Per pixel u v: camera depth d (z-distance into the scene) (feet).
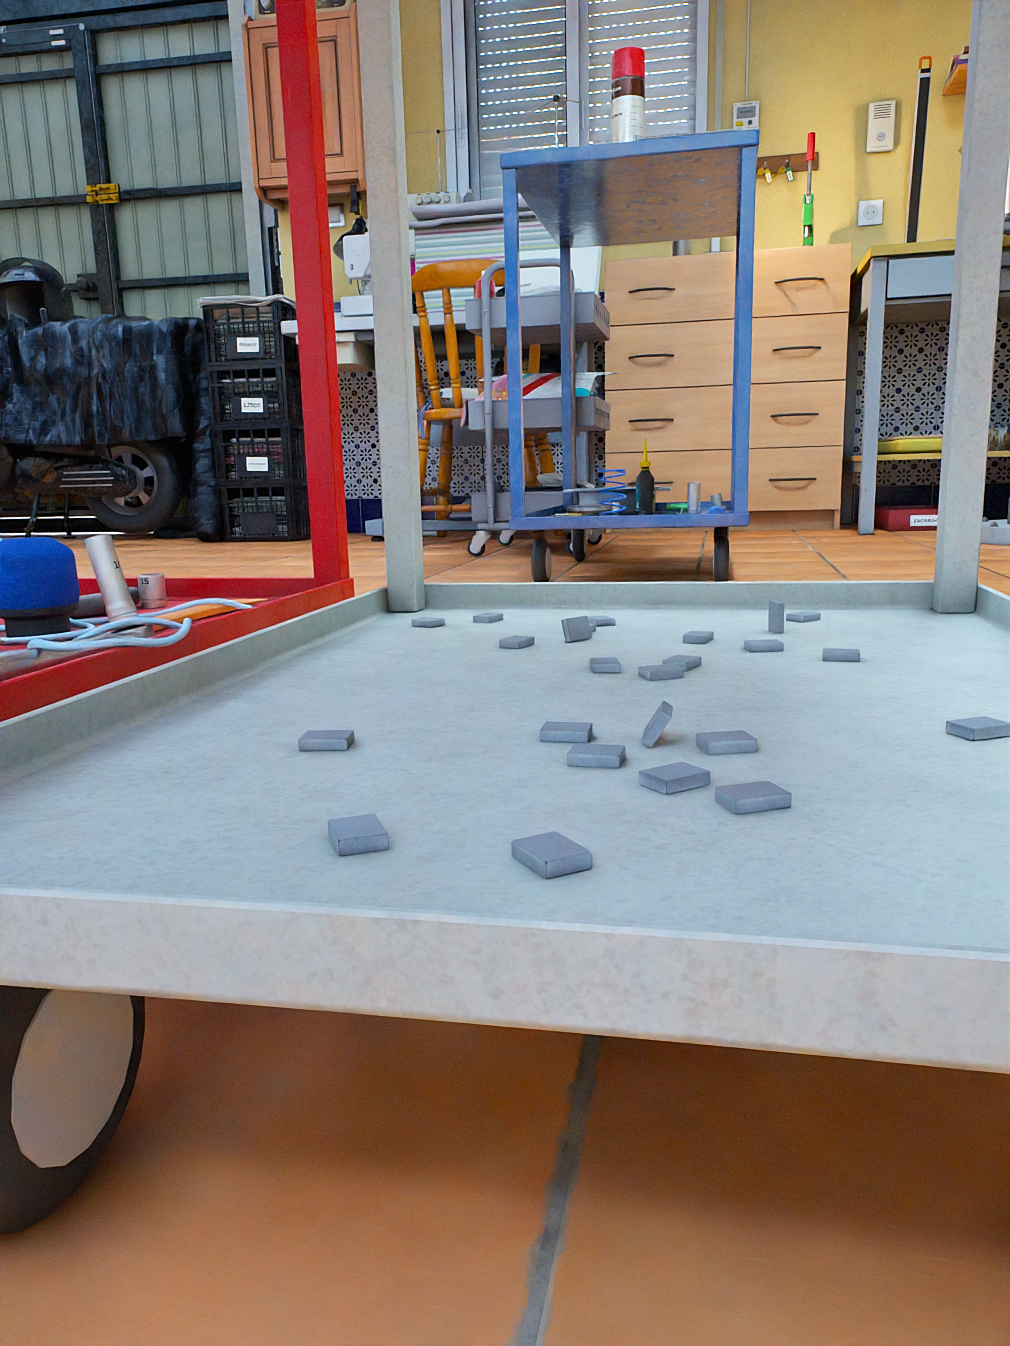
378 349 2.557
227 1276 1.006
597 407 9.189
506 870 0.930
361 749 1.353
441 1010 0.689
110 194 14.175
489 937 0.671
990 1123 1.206
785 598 2.553
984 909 0.827
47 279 12.903
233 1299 0.978
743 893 0.867
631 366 11.903
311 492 2.838
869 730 1.382
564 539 11.469
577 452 11.770
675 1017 0.656
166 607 2.916
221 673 1.796
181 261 14.307
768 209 12.481
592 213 7.237
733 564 8.038
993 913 0.819
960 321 2.281
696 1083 1.293
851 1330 0.927
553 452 13.545
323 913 0.693
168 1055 1.389
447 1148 1.182
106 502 13.344
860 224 12.284
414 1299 0.971
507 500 9.296
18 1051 0.998
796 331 11.470
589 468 10.404
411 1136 1.205
